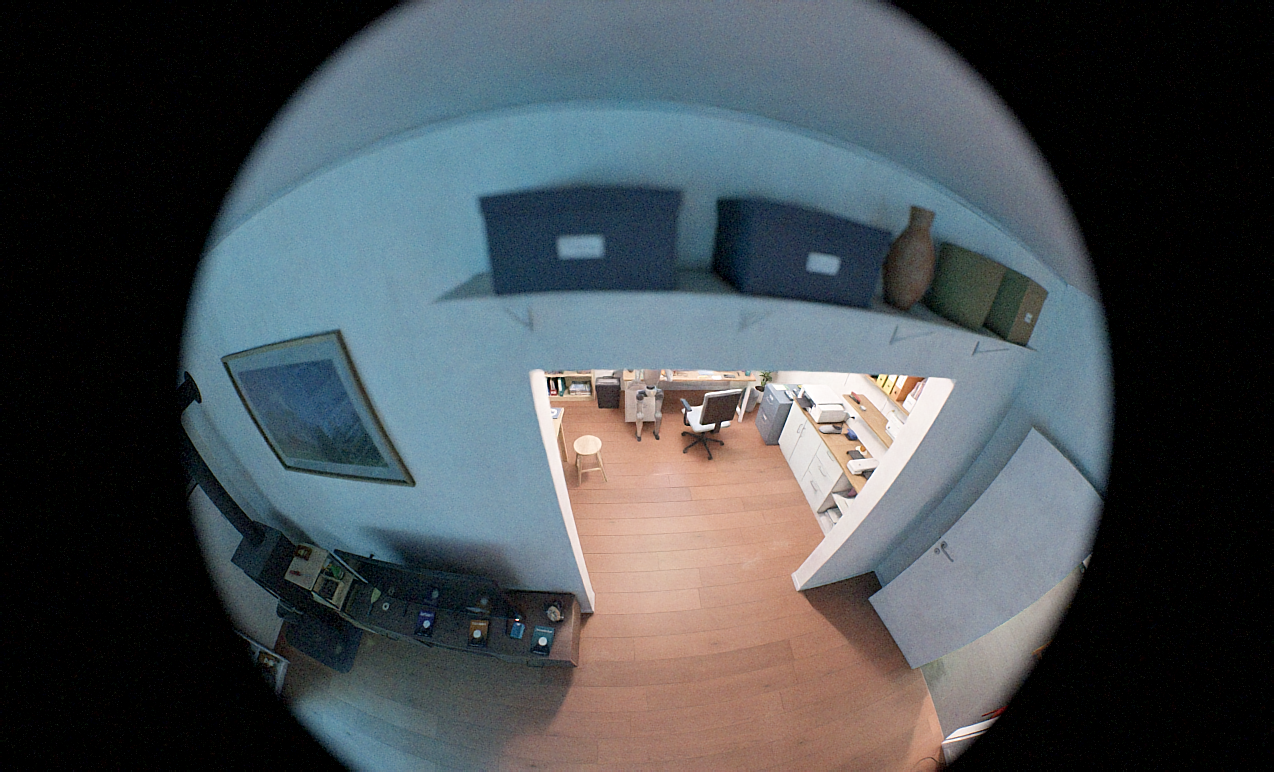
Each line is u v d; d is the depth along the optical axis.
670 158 0.575
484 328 0.784
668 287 0.527
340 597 1.367
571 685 1.678
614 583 2.381
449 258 0.660
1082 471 0.623
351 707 1.065
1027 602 0.767
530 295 0.508
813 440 2.999
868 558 2.111
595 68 0.339
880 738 1.125
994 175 0.304
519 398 0.930
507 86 0.367
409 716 1.211
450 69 0.254
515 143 0.523
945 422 1.170
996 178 0.310
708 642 1.980
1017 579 0.886
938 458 1.350
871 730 1.204
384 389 0.864
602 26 0.216
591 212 0.437
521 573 1.684
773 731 1.376
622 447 3.762
